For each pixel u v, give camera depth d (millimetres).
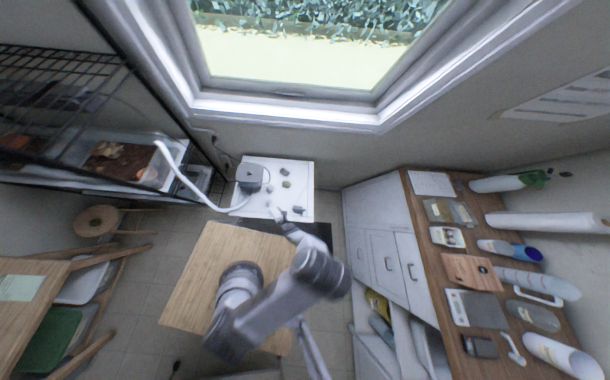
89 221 1056
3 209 829
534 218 685
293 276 238
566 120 512
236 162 1193
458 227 806
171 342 1191
